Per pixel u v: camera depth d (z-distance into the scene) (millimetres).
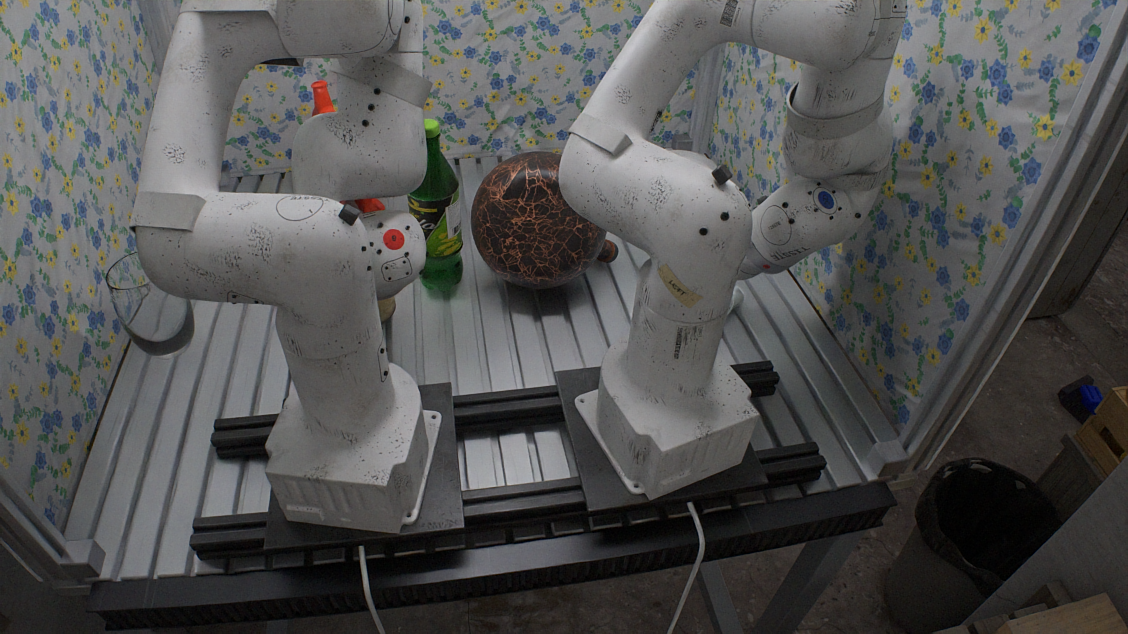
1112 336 2199
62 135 644
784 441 707
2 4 524
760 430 717
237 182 1080
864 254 757
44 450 573
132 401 714
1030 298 516
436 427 653
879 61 553
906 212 674
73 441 628
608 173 509
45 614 940
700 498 644
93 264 706
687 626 1411
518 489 616
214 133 477
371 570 582
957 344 578
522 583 615
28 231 576
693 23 533
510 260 800
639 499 605
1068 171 437
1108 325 2245
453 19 983
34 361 573
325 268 435
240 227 427
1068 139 433
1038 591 827
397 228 627
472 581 589
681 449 566
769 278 934
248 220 428
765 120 959
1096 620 690
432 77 1038
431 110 1076
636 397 597
